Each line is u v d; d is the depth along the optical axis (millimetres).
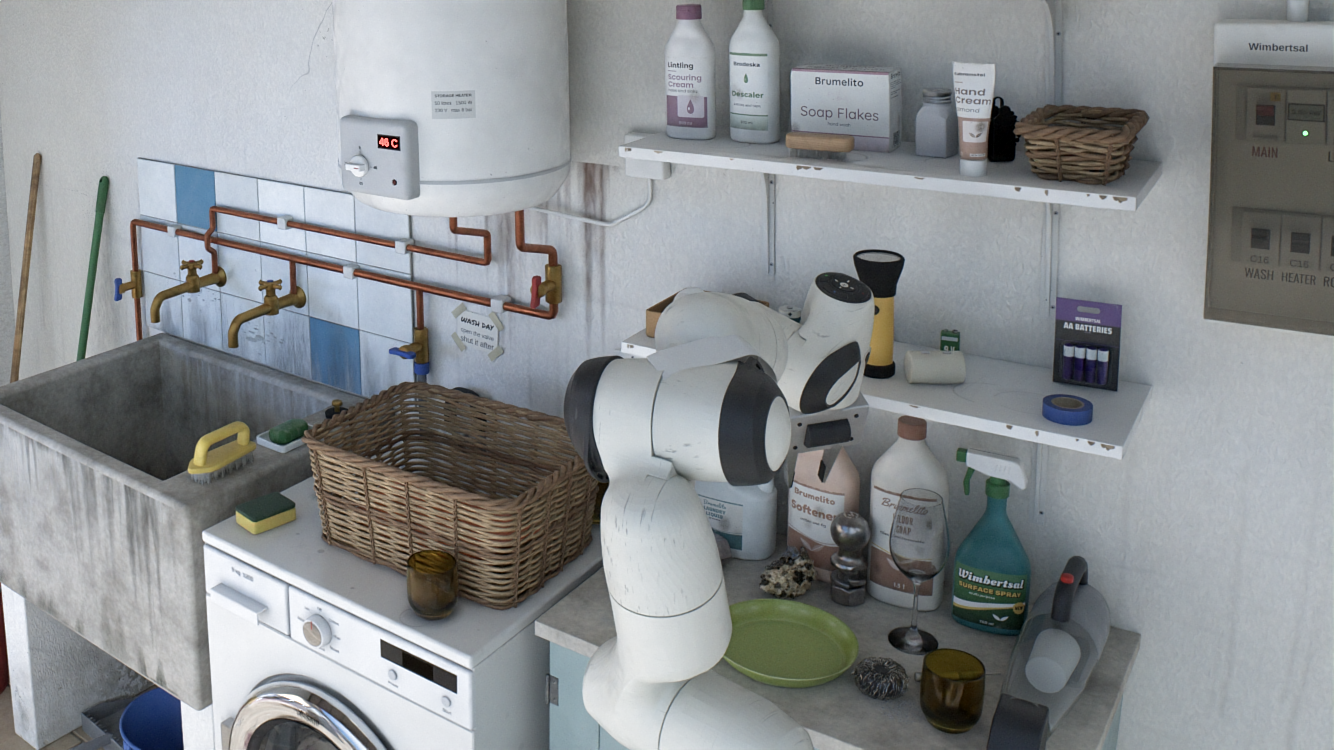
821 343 1397
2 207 3626
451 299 2440
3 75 3590
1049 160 1467
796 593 1758
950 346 1699
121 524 2295
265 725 1983
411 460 2363
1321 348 1399
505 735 1762
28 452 2518
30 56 3476
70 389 2862
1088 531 1616
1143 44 1538
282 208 2760
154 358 3045
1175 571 1532
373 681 1841
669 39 1906
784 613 1702
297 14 2691
